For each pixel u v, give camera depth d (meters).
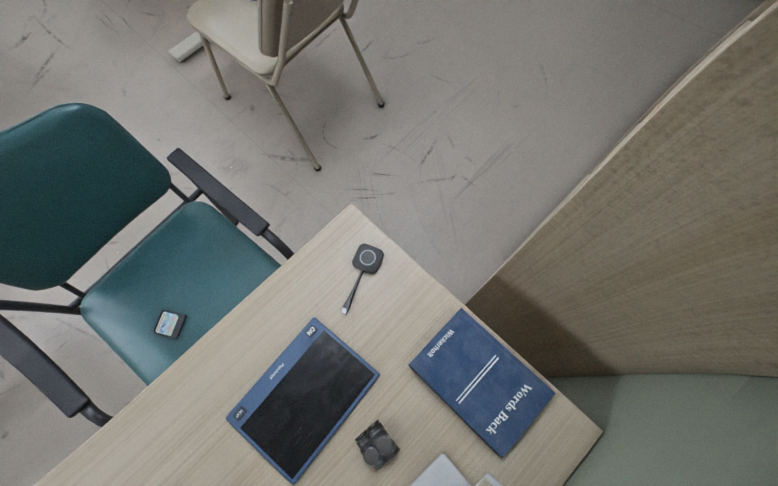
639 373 0.829
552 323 0.968
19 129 0.888
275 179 1.774
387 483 0.749
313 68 1.952
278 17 1.093
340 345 0.815
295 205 1.734
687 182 0.437
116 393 1.511
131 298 1.153
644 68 1.922
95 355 1.554
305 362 0.806
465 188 1.747
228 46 1.423
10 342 0.903
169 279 1.172
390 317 0.842
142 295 1.156
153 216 1.727
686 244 0.499
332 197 1.744
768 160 0.375
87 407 0.873
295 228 1.702
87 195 1.031
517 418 0.752
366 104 1.886
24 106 1.897
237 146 1.826
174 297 1.155
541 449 0.763
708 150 0.398
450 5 2.059
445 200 1.731
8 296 1.631
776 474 0.489
